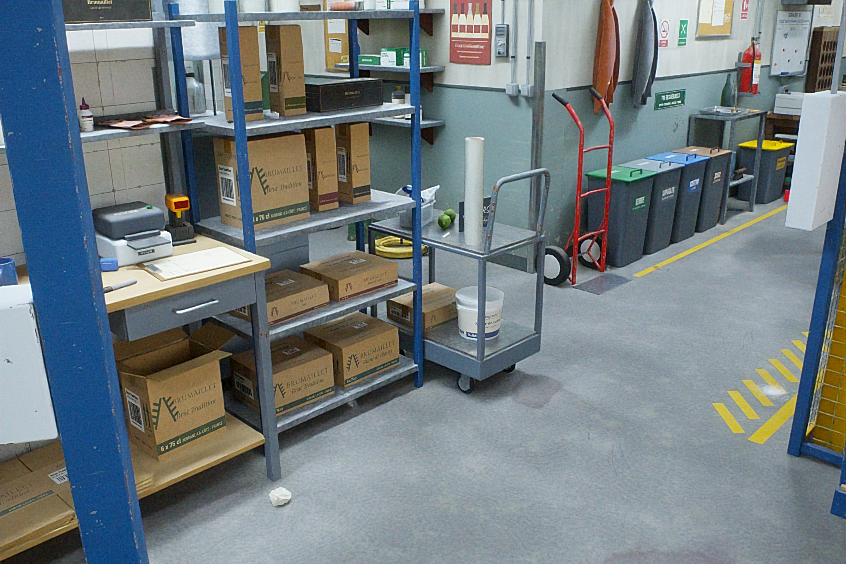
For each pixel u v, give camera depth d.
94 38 2.594
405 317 3.705
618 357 3.897
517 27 4.747
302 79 2.927
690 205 5.777
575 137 5.146
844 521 2.602
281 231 2.863
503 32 4.796
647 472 2.918
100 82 2.644
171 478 2.598
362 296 3.287
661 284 4.927
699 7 5.930
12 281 2.321
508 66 4.871
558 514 2.682
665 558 2.452
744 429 3.204
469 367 3.394
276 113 2.846
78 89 2.596
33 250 0.855
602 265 5.105
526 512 2.696
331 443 3.148
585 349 3.995
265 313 2.677
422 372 3.596
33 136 0.817
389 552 2.502
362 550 2.513
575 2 4.804
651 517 2.655
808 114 2.414
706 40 6.172
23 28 0.781
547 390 3.568
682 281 4.977
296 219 3.008
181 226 2.805
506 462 3.001
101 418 0.940
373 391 3.580
